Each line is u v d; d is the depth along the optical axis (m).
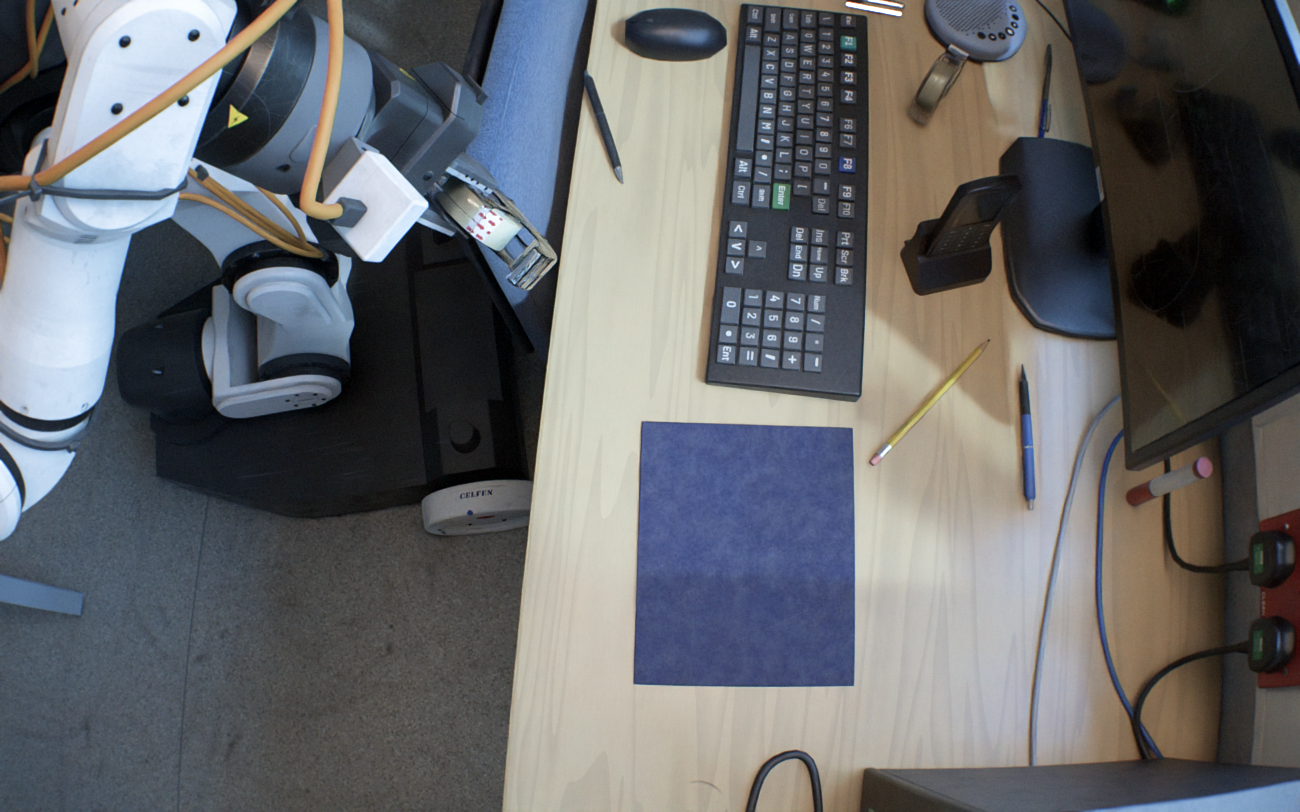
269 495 1.386
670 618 0.772
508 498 1.372
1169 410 0.629
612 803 0.731
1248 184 0.516
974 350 0.837
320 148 0.339
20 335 0.367
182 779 1.410
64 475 1.561
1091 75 0.775
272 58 0.352
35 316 0.364
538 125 0.823
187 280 1.673
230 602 1.503
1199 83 0.574
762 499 0.800
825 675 0.758
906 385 0.833
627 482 0.807
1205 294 0.580
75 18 0.286
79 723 1.429
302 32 0.367
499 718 1.459
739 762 0.741
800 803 0.731
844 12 0.953
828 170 0.865
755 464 0.809
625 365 0.836
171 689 1.456
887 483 0.808
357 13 1.851
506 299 0.969
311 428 1.416
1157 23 0.632
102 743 1.421
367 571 1.523
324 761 1.431
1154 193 0.660
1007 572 0.785
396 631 1.496
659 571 0.783
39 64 0.525
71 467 1.566
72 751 1.412
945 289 0.855
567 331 0.845
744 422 0.822
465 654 1.487
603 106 0.913
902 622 0.774
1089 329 0.835
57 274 0.355
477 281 1.462
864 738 0.746
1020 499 0.803
